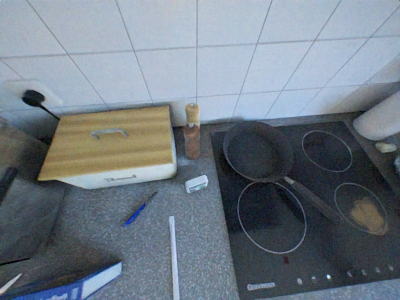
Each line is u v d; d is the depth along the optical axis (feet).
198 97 1.555
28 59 1.059
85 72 1.187
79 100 1.424
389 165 1.720
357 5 0.982
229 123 2.005
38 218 1.255
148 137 1.316
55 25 0.907
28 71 1.133
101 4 0.846
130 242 1.354
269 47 1.167
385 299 1.177
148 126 1.374
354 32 1.134
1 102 1.352
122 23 0.934
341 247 1.324
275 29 1.057
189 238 1.370
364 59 1.357
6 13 0.838
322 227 1.398
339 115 2.076
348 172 1.658
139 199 1.533
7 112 1.460
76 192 1.565
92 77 1.231
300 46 1.186
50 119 1.607
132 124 1.384
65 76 1.199
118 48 1.058
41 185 1.293
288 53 1.228
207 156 1.769
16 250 1.092
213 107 1.714
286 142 1.673
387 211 1.466
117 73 1.223
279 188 1.571
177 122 1.892
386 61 1.402
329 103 1.878
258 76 1.399
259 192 1.551
